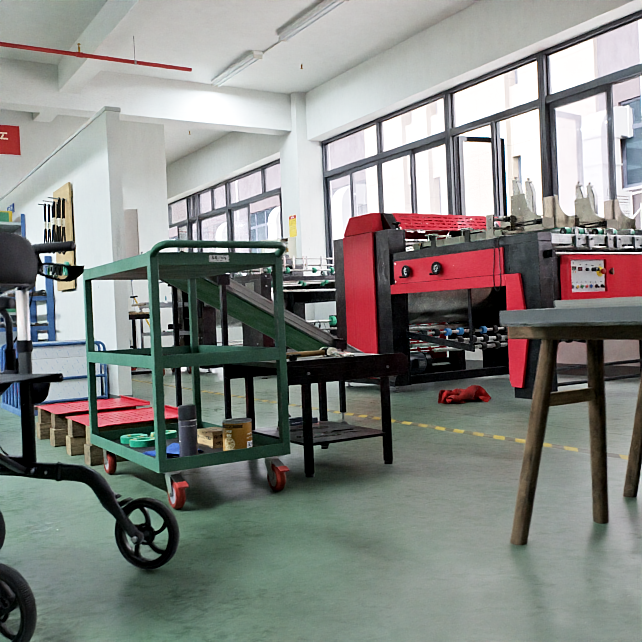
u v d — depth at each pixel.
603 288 5.039
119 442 3.294
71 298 6.866
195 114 10.019
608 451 3.327
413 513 2.446
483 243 5.177
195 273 3.173
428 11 7.998
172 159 14.744
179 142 13.365
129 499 2.021
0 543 2.103
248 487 2.923
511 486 2.756
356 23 8.239
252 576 1.918
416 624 1.582
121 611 1.725
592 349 2.153
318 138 10.666
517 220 5.199
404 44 8.825
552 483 2.776
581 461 3.141
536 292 4.798
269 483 2.851
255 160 12.089
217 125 10.280
